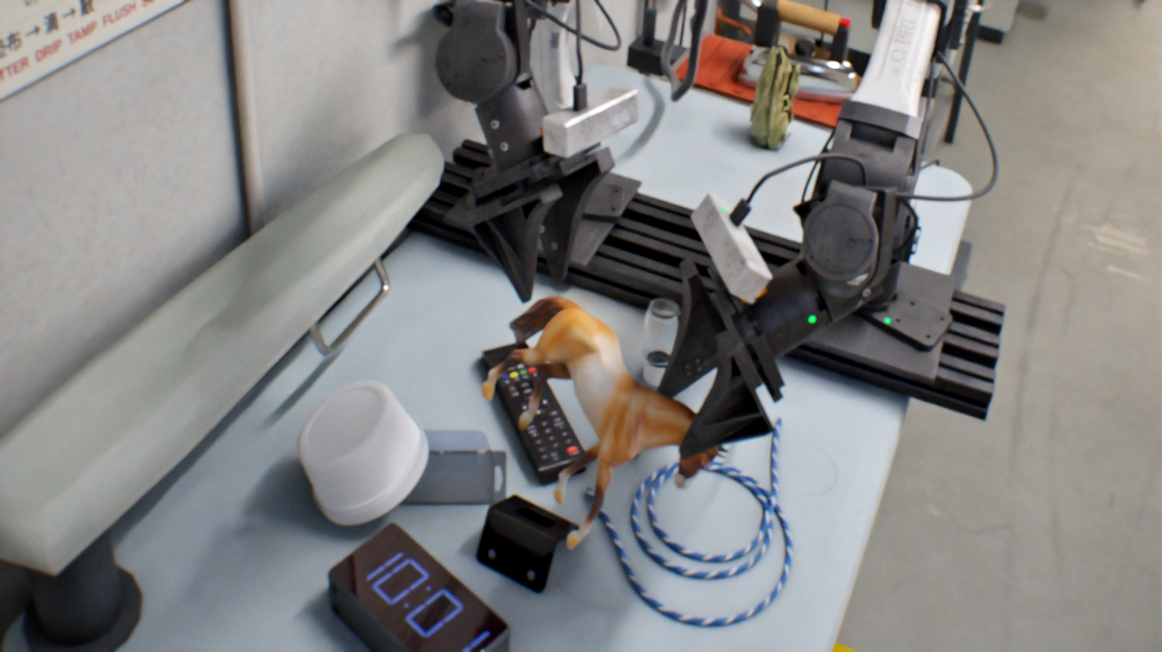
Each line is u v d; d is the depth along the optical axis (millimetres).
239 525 1049
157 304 1092
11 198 890
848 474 1188
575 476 1148
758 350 880
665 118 1770
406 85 1448
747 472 1177
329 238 1141
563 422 1179
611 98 897
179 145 1071
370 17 1332
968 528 2351
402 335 1296
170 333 999
